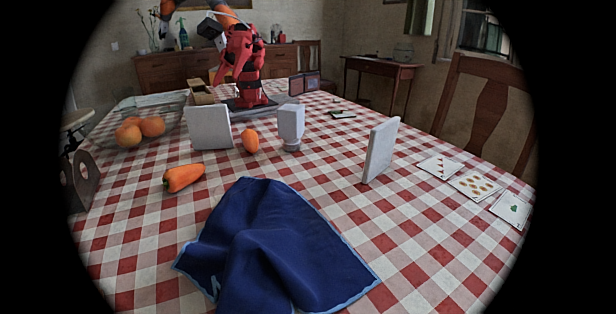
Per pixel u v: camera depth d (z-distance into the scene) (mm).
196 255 201
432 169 392
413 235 262
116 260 223
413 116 2269
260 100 641
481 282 196
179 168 335
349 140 507
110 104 2109
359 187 350
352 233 268
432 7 1662
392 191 340
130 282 201
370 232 269
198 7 2078
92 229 260
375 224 281
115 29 1817
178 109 726
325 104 773
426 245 247
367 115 665
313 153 452
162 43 2100
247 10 2324
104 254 227
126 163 420
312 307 183
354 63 2436
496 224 266
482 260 220
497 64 633
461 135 1828
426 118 2129
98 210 294
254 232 233
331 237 261
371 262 232
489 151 1622
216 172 391
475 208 298
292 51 2324
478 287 192
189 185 357
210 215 274
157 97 885
